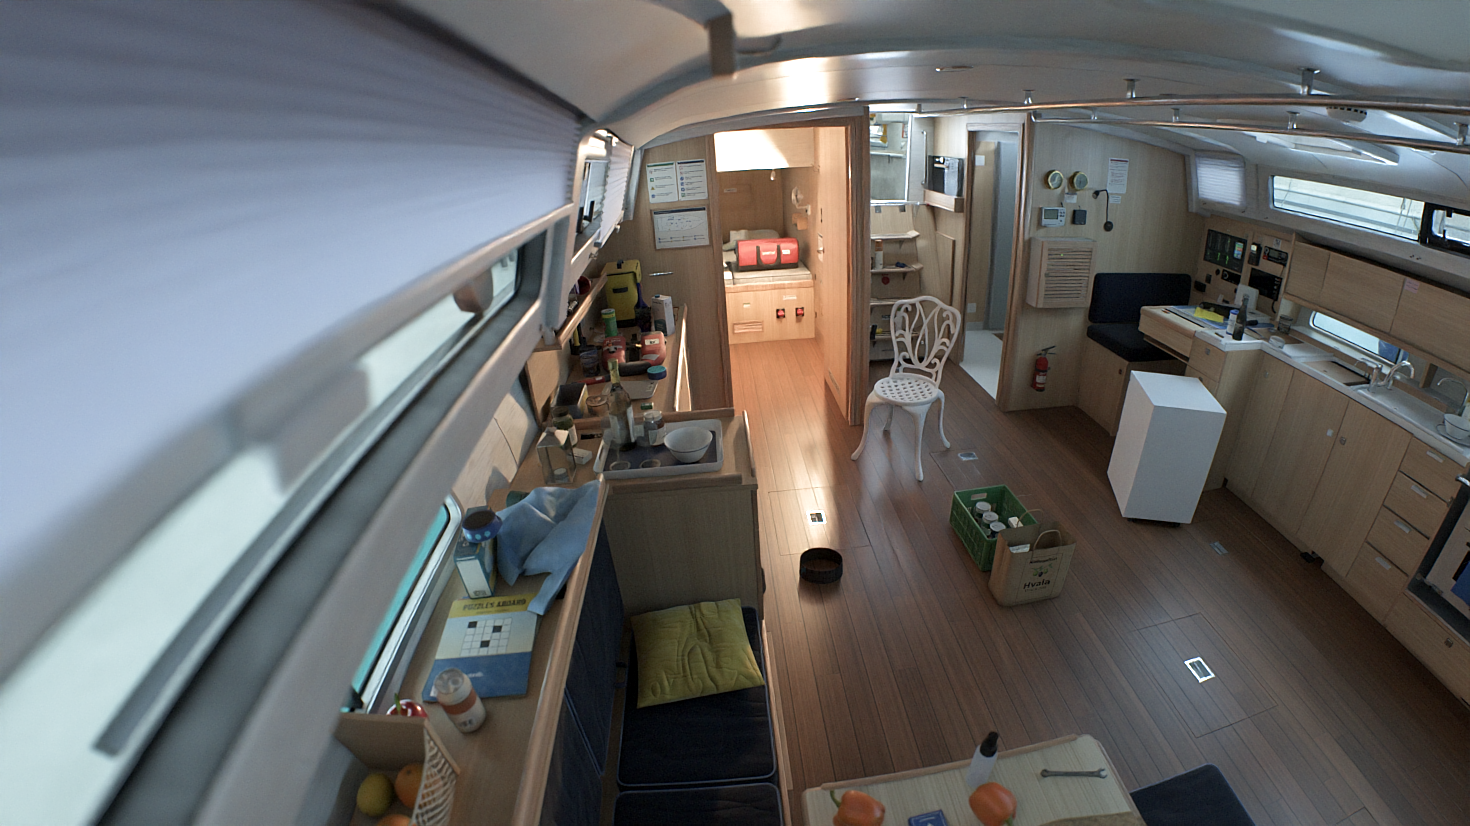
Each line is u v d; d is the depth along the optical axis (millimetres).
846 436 3744
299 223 180
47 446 80
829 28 669
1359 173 1804
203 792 144
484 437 1658
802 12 557
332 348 194
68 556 77
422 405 452
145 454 107
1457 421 1476
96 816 111
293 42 136
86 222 79
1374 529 1791
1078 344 3717
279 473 148
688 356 3482
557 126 639
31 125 61
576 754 1096
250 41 120
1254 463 2562
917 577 2532
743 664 1552
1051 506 2896
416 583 1181
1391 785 1164
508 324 690
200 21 95
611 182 1631
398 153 238
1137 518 2716
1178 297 3499
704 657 1557
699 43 596
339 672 275
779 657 2191
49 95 62
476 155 353
